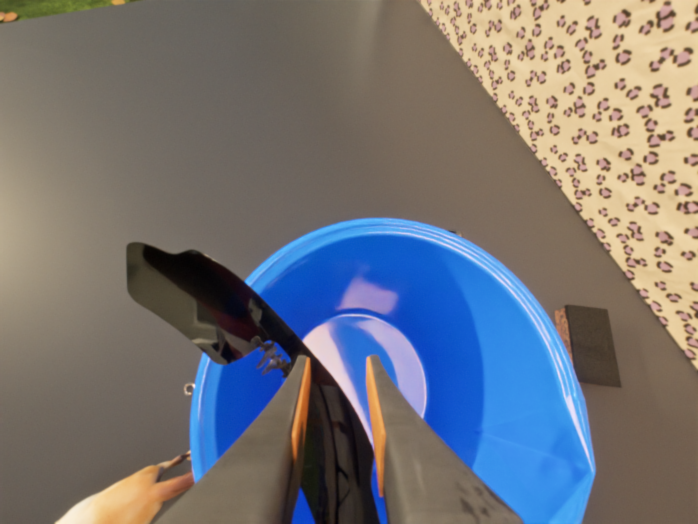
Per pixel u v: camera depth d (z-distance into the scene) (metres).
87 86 0.626
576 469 0.224
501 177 0.630
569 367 0.235
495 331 0.296
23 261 0.493
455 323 0.353
